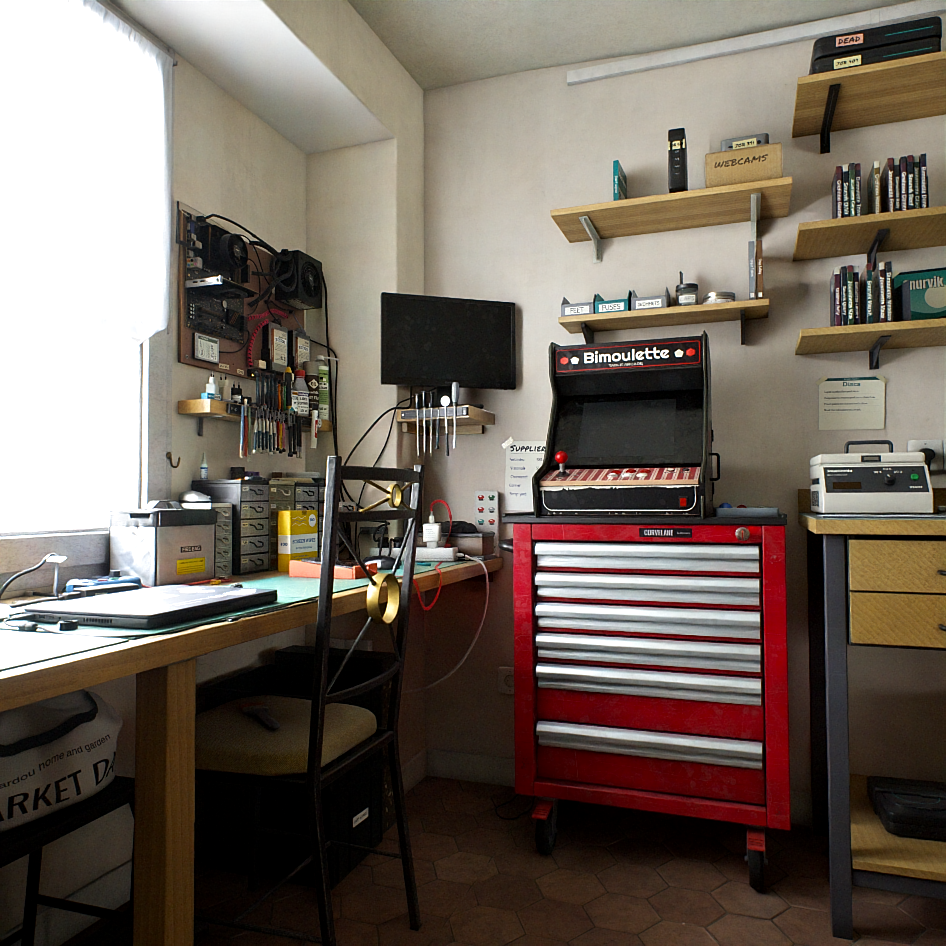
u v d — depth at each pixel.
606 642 1.974
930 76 1.952
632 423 2.153
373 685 1.533
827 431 2.231
